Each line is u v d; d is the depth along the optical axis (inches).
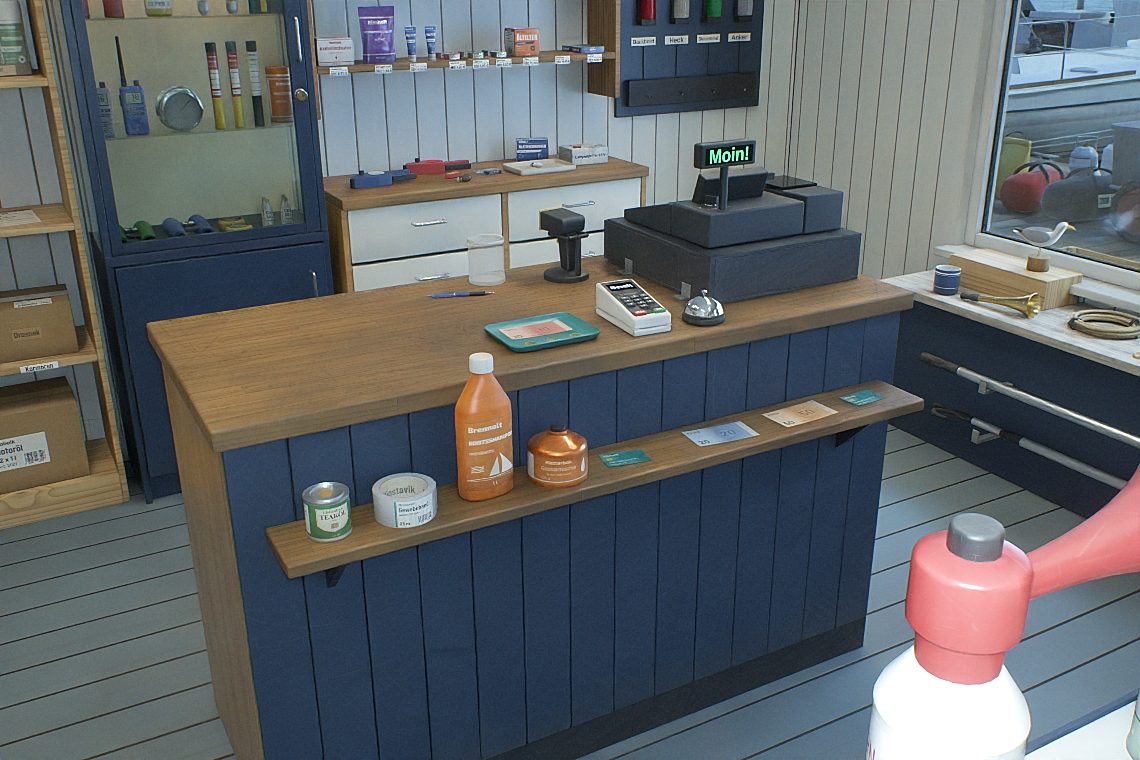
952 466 141.31
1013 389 128.77
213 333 81.18
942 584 16.86
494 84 153.20
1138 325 126.73
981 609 16.69
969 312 136.02
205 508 77.29
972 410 140.08
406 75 146.49
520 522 78.79
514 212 143.72
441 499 72.23
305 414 66.82
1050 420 129.66
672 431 82.49
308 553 65.71
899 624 107.69
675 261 89.75
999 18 144.02
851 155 170.62
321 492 67.37
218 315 85.35
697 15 164.94
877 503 98.13
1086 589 113.51
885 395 89.09
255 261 128.89
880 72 162.08
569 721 87.72
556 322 82.39
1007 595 16.62
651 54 163.17
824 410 86.08
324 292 134.40
